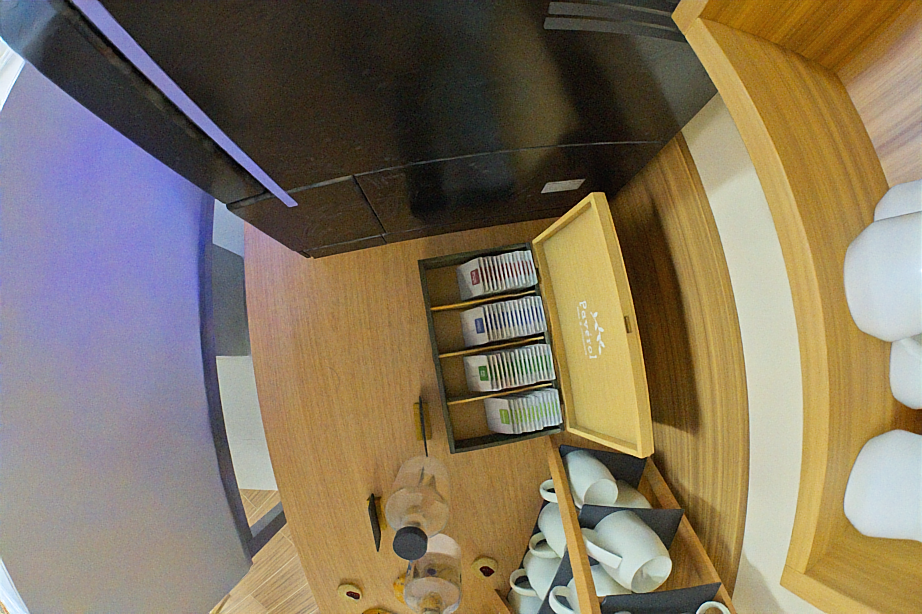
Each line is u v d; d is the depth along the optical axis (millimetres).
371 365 598
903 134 76
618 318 392
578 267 467
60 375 295
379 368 597
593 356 456
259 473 1201
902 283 57
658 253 485
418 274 621
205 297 768
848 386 89
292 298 616
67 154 312
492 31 190
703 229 370
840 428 87
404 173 374
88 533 244
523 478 568
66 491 238
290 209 398
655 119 312
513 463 572
